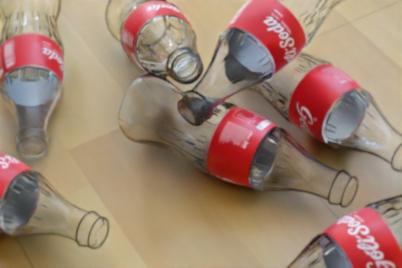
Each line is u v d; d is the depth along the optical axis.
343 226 0.630
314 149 0.748
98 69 0.831
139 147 0.764
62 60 0.795
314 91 0.721
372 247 0.618
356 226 0.626
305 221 0.700
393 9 0.858
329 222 0.698
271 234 0.694
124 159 0.756
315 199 0.714
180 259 0.685
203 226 0.704
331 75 0.726
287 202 0.714
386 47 0.824
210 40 0.847
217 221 0.706
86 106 0.801
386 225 0.625
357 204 0.707
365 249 0.617
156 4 0.757
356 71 0.806
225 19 0.866
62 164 0.757
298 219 0.702
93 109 0.797
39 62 0.771
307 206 0.710
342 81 0.723
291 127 0.767
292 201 0.714
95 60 0.840
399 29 0.839
